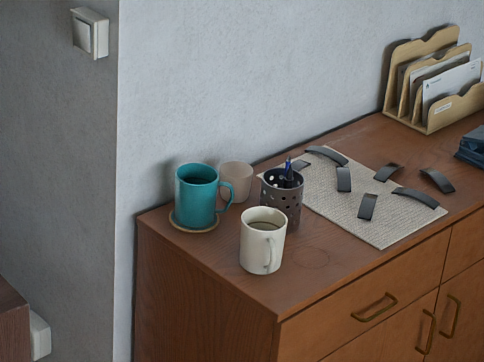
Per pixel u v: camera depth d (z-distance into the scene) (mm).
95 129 1959
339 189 2129
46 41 1985
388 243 1995
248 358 1909
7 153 2233
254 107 2160
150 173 2022
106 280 2104
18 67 2088
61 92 2003
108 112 1910
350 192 2131
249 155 2217
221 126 2112
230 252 1941
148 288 2077
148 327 2123
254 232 1841
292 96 2235
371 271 1959
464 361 2459
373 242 1994
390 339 2133
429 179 2218
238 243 1967
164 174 2052
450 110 2412
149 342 2139
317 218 2059
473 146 2281
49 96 2039
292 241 1986
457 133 2402
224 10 1973
